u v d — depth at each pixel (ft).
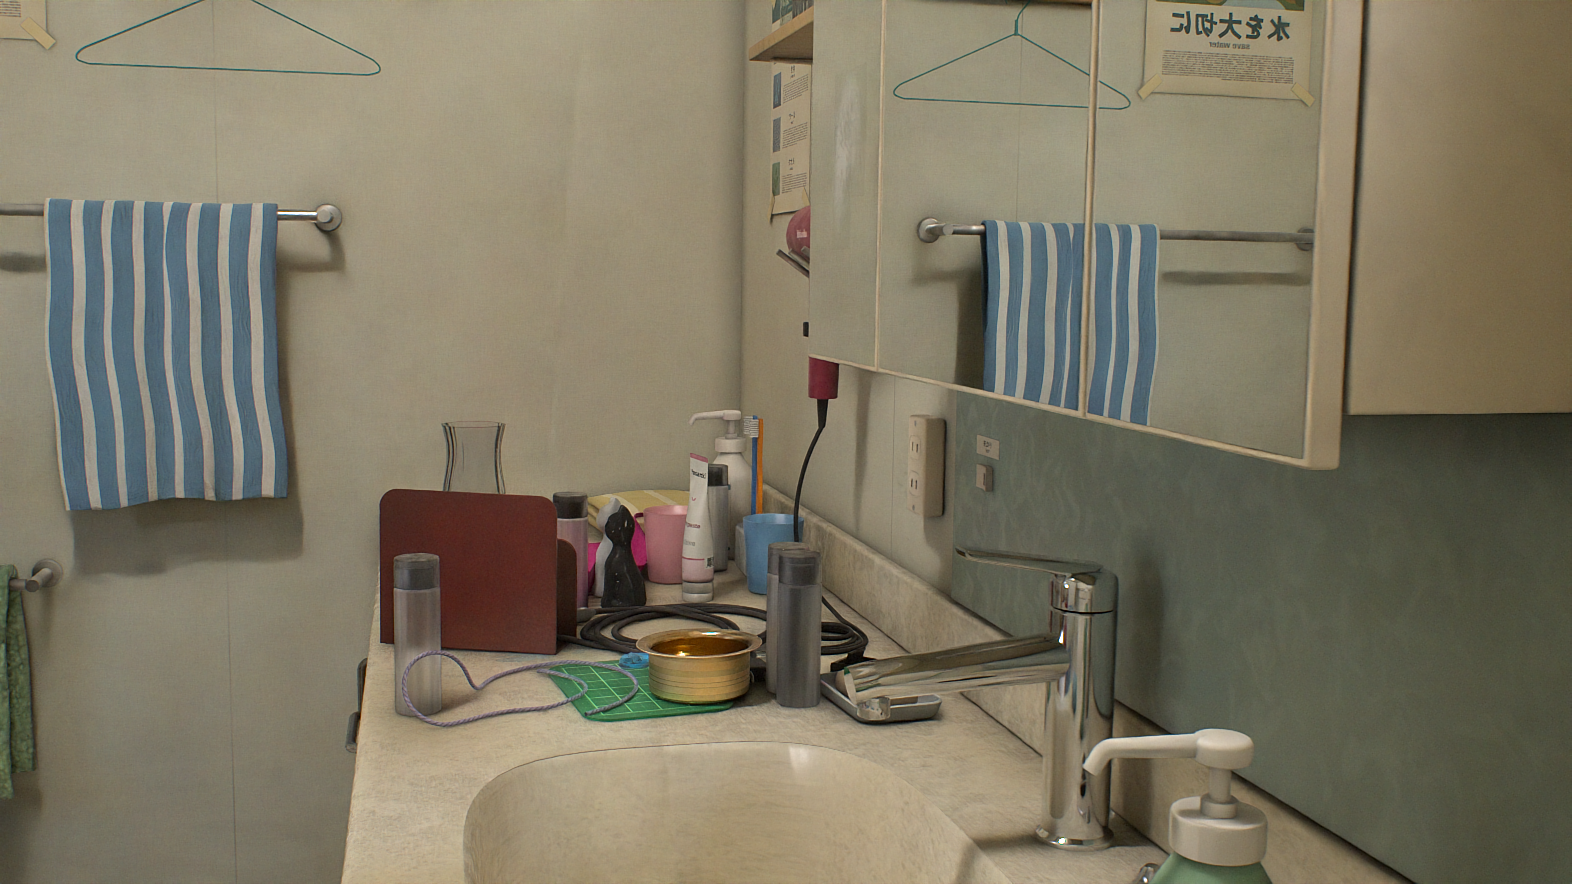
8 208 6.272
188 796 6.977
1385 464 2.420
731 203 7.305
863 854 3.629
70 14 6.494
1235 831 2.016
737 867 3.756
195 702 6.939
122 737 6.876
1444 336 1.878
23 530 6.675
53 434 6.662
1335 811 2.563
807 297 6.122
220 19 6.645
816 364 5.138
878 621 5.038
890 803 3.573
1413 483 2.352
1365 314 1.846
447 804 3.353
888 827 3.562
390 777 3.524
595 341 7.215
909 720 4.038
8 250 6.535
